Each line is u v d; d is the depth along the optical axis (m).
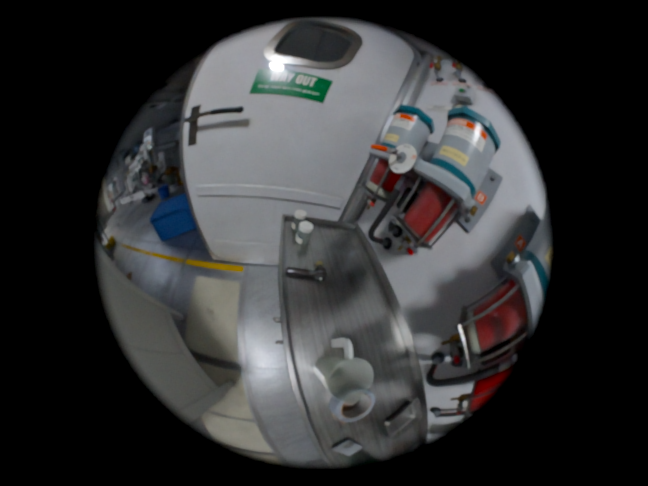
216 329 0.425
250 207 0.531
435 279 0.241
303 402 0.099
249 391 0.215
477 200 0.111
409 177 0.227
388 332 0.298
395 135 0.204
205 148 0.228
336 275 0.418
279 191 0.502
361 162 0.469
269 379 0.336
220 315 0.505
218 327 0.442
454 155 0.083
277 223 0.650
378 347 0.253
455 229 0.192
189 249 0.667
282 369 0.418
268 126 0.276
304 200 0.568
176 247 0.588
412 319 0.279
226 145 0.269
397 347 0.255
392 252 0.423
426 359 0.159
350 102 0.237
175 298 0.359
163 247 0.481
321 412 0.078
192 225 0.779
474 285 0.119
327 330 0.272
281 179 0.471
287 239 0.464
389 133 0.217
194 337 0.290
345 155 0.436
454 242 0.195
